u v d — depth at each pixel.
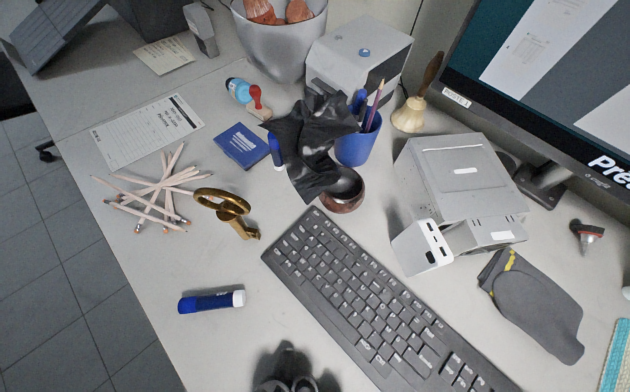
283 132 0.399
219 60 0.637
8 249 1.100
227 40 0.683
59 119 0.517
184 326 0.338
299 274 0.361
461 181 0.374
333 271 0.367
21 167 1.315
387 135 0.527
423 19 0.493
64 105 0.538
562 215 0.445
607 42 0.228
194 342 0.329
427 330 0.326
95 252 1.106
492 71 0.315
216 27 0.714
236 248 0.394
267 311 0.350
